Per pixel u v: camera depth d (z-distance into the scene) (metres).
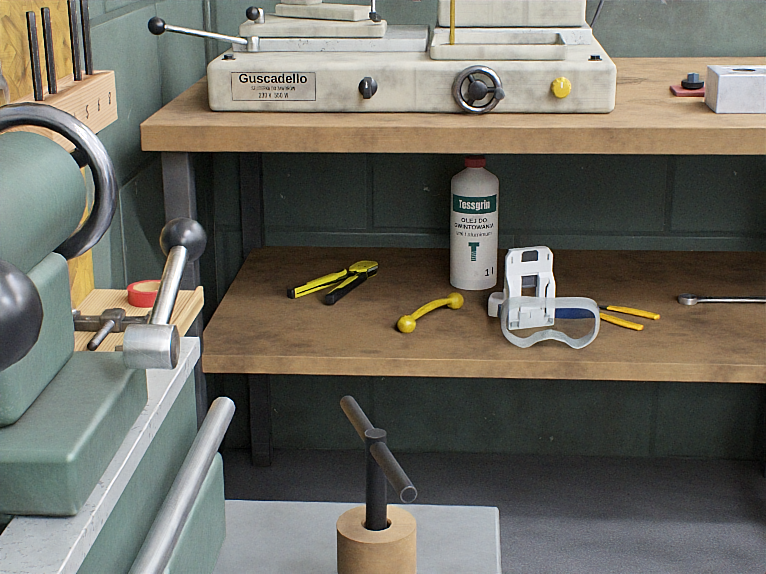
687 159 2.479
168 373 0.674
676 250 2.539
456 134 1.767
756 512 2.456
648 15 2.400
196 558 0.676
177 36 2.243
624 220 2.527
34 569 0.484
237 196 2.565
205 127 1.788
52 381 0.585
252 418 2.628
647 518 2.435
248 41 1.927
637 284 2.271
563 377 1.922
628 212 2.521
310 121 1.803
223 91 1.861
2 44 1.354
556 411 2.665
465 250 2.224
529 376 1.926
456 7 2.012
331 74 1.843
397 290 2.248
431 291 2.241
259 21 1.957
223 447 2.722
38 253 0.560
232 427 2.726
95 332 1.525
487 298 2.202
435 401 2.676
